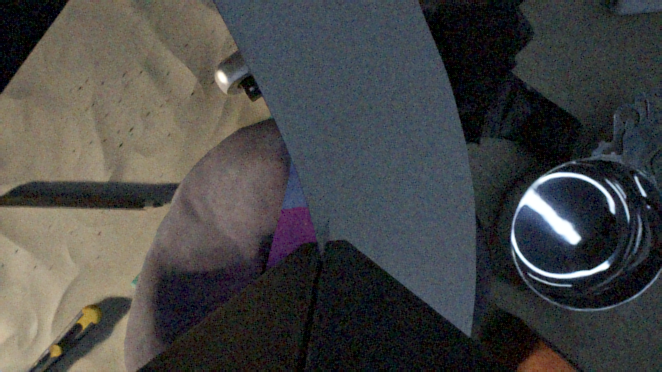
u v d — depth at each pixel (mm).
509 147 350
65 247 384
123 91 367
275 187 242
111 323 388
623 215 345
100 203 366
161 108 366
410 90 158
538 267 355
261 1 76
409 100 155
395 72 145
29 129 376
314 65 89
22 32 1212
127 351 271
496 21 241
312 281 66
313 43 91
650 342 358
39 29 1208
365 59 121
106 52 364
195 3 355
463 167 212
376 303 53
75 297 388
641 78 338
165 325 266
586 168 342
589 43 338
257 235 266
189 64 360
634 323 357
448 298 207
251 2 73
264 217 255
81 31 364
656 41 334
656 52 335
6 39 1217
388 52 142
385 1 153
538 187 348
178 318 268
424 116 170
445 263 198
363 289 60
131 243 380
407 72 158
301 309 54
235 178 251
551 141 323
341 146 99
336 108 97
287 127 74
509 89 341
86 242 383
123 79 366
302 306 55
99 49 364
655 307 354
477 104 307
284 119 73
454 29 255
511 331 323
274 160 240
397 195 147
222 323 52
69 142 374
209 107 363
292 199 243
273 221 257
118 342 390
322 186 86
